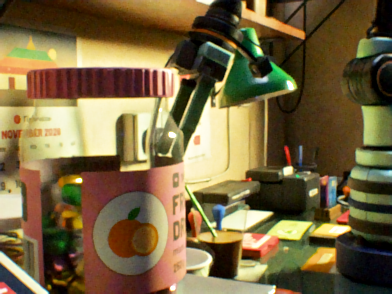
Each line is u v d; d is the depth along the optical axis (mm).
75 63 871
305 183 1283
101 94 282
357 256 800
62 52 843
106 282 283
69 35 857
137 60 1034
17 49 759
